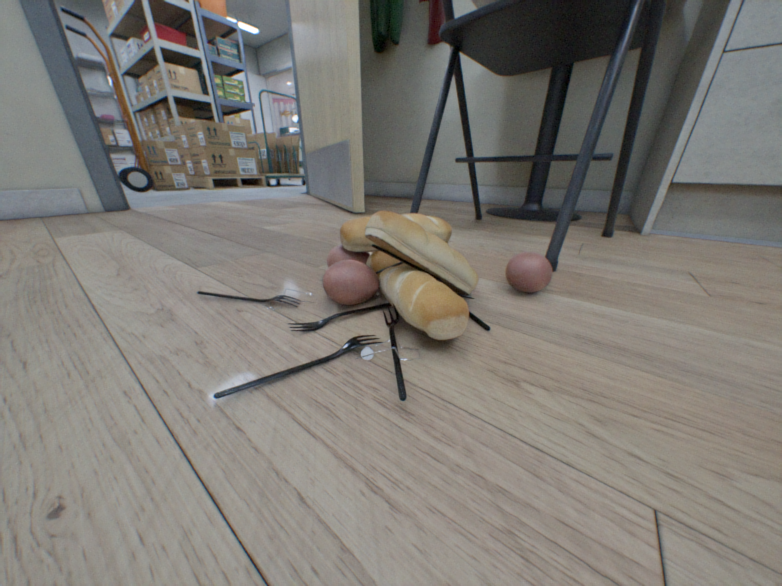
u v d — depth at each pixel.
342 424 0.186
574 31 0.539
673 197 0.770
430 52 1.493
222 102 3.172
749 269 0.508
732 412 0.197
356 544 0.125
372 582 0.113
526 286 0.366
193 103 3.337
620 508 0.139
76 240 0.666
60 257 0.535
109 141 4.226
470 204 1.528
